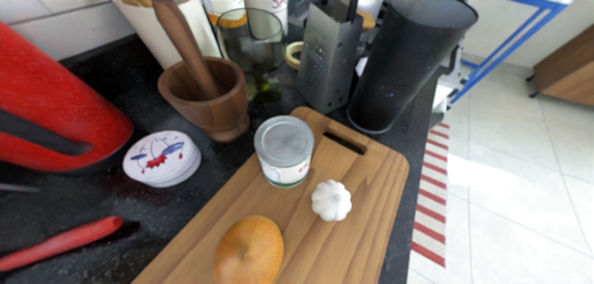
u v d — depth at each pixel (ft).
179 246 0.748
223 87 1.061
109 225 0.752
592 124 5.718
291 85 1.412
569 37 5.923
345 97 1.281
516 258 3.615
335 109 1.310
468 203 4.103
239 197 0.863
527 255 3.663
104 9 1.076
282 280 0.712
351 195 0.911
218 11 1.247
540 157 4.943
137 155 0.880
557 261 3.667
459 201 4.103
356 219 0.852
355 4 0.807
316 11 0.918
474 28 6.515
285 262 0.742
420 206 3.947
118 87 1.195
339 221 0.841
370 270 0.753
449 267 3.415
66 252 0.774
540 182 4.542
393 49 0.783
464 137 5.125
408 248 0.861
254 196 0.871
